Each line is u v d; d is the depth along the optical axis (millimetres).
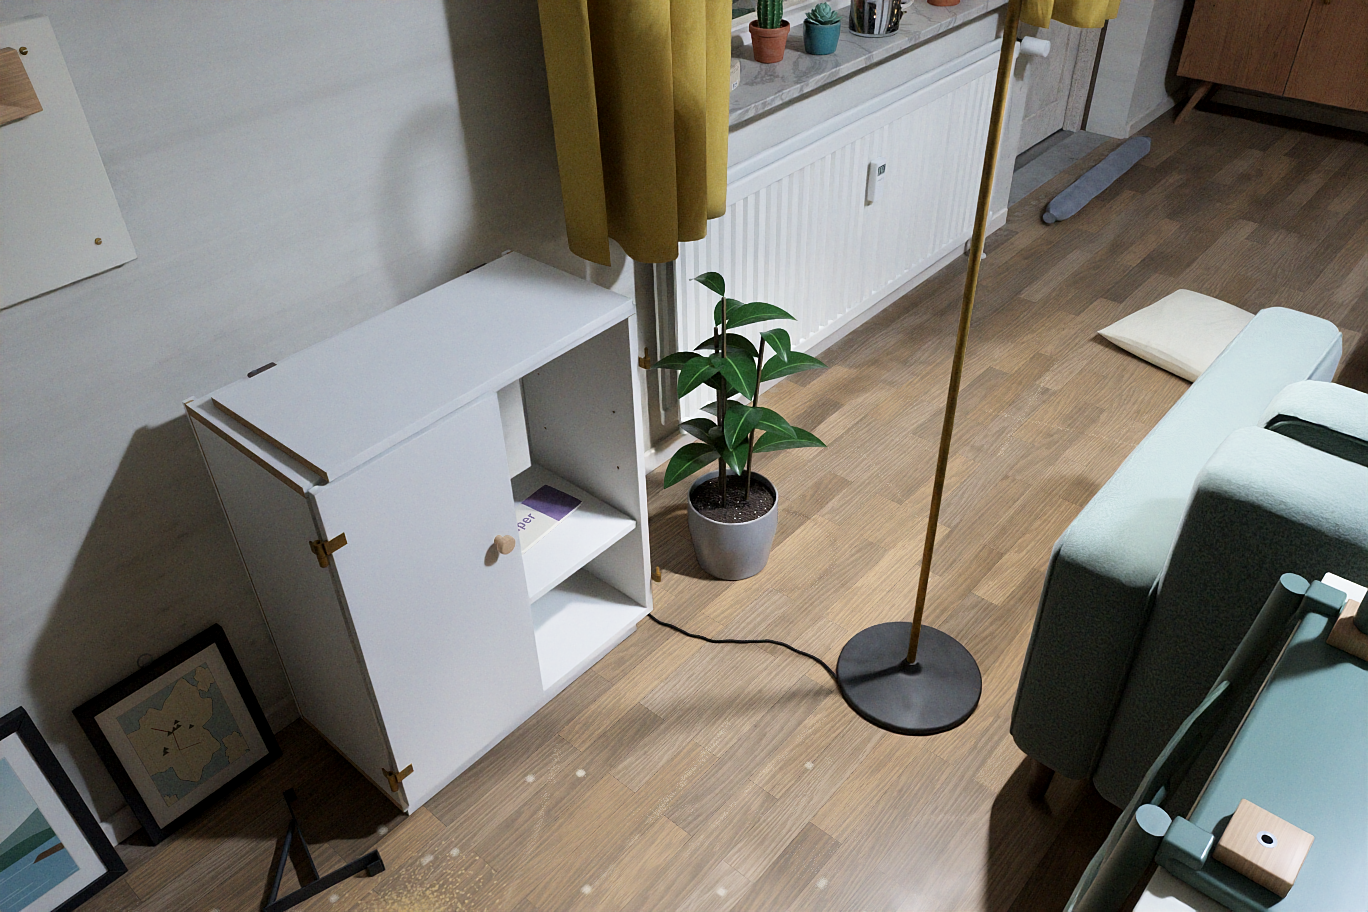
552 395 1914
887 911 1634
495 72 1738
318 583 1447
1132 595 1385
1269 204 3626
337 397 1436
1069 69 4038
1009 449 2560
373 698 1544
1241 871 830
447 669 1633
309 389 1454
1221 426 1602
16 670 1514
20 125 1229
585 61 1587
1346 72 3723
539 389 1934
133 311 1438
